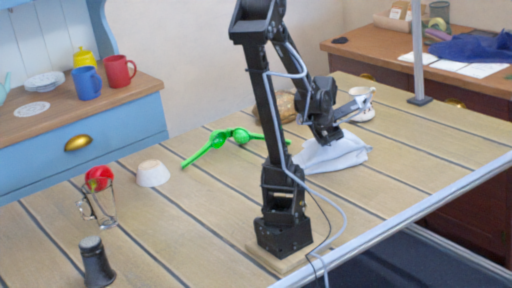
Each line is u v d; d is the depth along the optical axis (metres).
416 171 1.806
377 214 1.649
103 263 1.534
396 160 1.875
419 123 2.061
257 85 1.380
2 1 2.108
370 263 2.672
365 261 2.689
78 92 2.268
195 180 1.941
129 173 2.042
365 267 2.654
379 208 1.671
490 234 2.470
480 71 2.289
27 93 2.433
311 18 3.252
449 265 2.591
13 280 1.622
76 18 2.576
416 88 2.176
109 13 2.663
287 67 1.551
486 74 2.259
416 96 2.188
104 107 2.245
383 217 1.633
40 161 2.185
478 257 2.263
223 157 2.047
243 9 1.363
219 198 1.829
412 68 2.435
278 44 1.472
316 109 1.681
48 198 1.973
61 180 2.246
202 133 2.227
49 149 2.191
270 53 3.170
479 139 1.915
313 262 1.517
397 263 2.648
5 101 2.389
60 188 2.020
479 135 1.936
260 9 1.348
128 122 2.328
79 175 2.080
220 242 1.639
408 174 1.798
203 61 2.972
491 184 2.379
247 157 2.024
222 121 2.291
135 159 2.124
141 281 1.543
